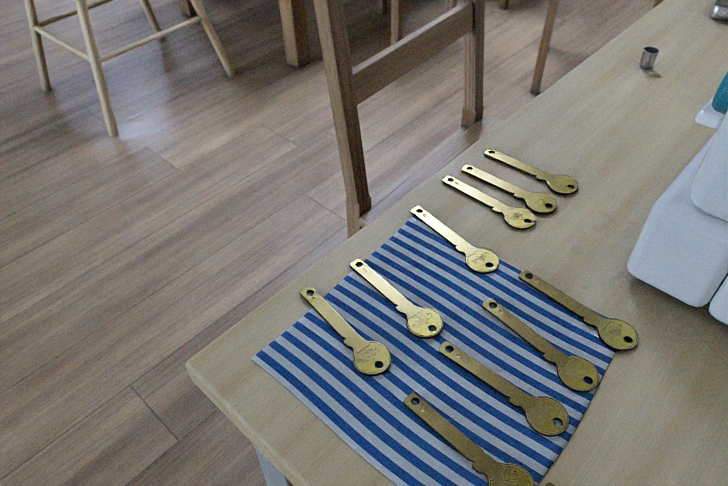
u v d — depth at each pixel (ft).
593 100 2.117
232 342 1.389
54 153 6.120
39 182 5.770
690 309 1.424
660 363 1.316
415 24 8.119
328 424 1.228
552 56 7.349
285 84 7.024
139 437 3.797
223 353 1.367
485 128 3.608
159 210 5.417
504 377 1.299
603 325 1.381
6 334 4.429
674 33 2.481
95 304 4.619
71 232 5.232
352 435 1.209
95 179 5.781
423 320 1.406
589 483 1.128
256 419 1.244
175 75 7.256
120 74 7.313
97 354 4.275
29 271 4.898
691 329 1.381
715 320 1.398
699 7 2.660
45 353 4.294
